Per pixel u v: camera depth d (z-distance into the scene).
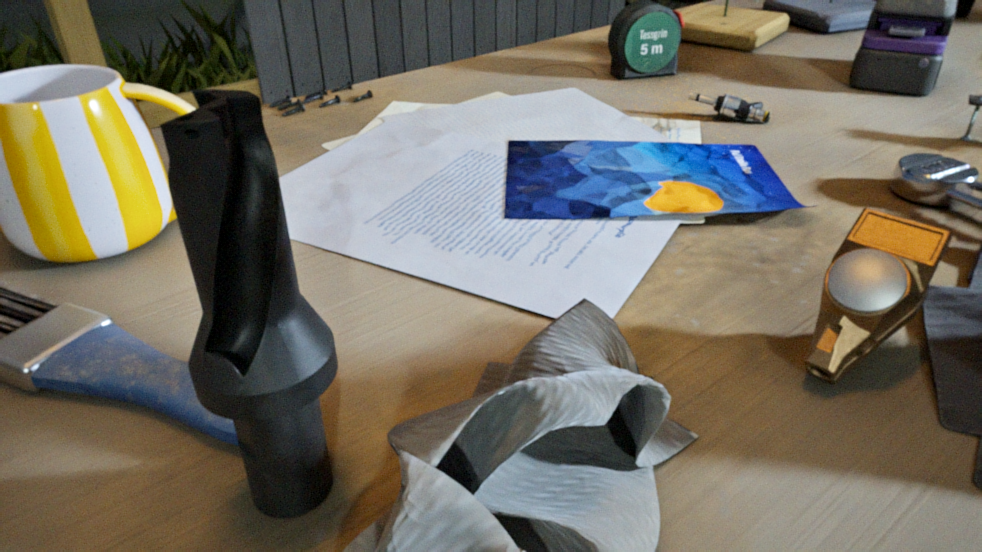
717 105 0.656
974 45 0.873
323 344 0.252
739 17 0.910
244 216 0.227
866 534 0.276
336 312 0.403
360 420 0.329
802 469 0.304
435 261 0.446
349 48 2.835
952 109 0.683
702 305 0.407
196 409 0.313
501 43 3.328
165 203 0.464
